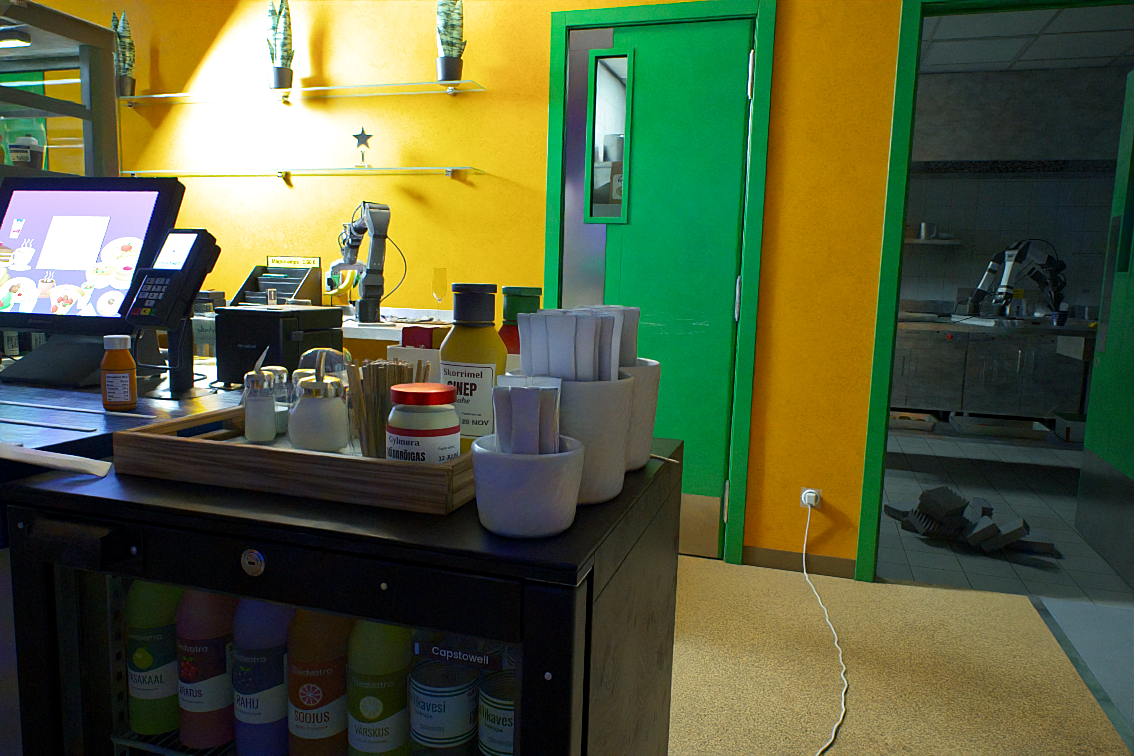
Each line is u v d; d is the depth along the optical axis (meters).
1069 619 2.743
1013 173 6.488
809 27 2.875
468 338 0.887
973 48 5.064
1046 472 4.942
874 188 2.872
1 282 1.422
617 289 3.212
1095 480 3.534
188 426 0.922
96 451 0.908
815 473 3.052
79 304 1.369
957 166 6.585
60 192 1.458
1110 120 5.417
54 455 0.825
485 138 3.293
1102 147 5.449
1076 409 6.006
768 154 2.968
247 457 0.789
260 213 3.662
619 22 3.065
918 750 1.942
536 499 0.661
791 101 2.922
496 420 0.659
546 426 0.659
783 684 2.240
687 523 3.237
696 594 2.862
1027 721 2.087
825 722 2.053
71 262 1.399
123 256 1.381
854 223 2.906
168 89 3.734
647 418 0.912
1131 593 2.997
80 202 1.440
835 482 3.033
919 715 2.100
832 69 2.868
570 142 3.199
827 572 3.078
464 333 0.891
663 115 3.078
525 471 0.654
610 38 3.103
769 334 3.043
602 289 3.230
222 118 3.664
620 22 3.064
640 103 3.099
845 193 2.904
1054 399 6.042
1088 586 3.055
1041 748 1.966
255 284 3.529
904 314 5.006
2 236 1.455
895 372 6.358
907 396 6.352
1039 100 5.528
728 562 3.182
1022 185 6.594
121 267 1.374
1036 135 5.557
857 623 2.658
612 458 0.778
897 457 5.243
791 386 3.041
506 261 3.329
